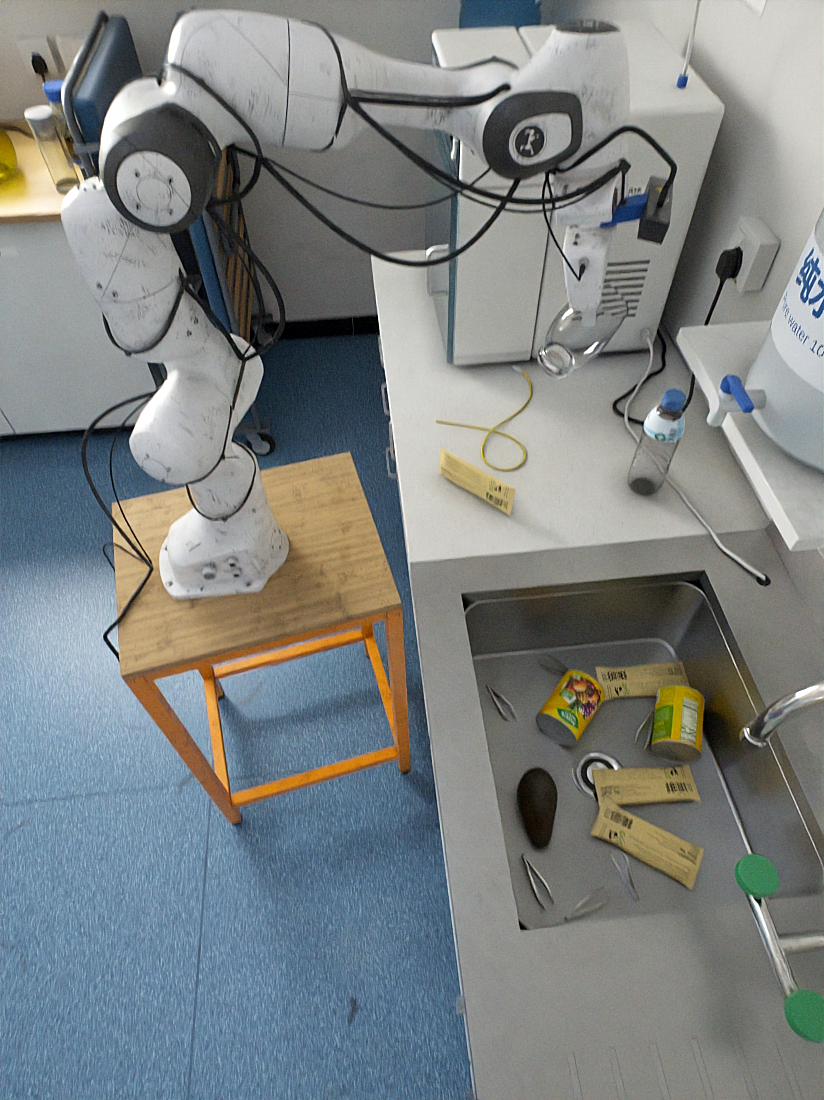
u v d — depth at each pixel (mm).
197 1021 1502
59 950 1585
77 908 1636
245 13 683
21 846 1721
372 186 2491
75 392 2361
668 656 1287
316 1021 1499
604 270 912
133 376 2335
